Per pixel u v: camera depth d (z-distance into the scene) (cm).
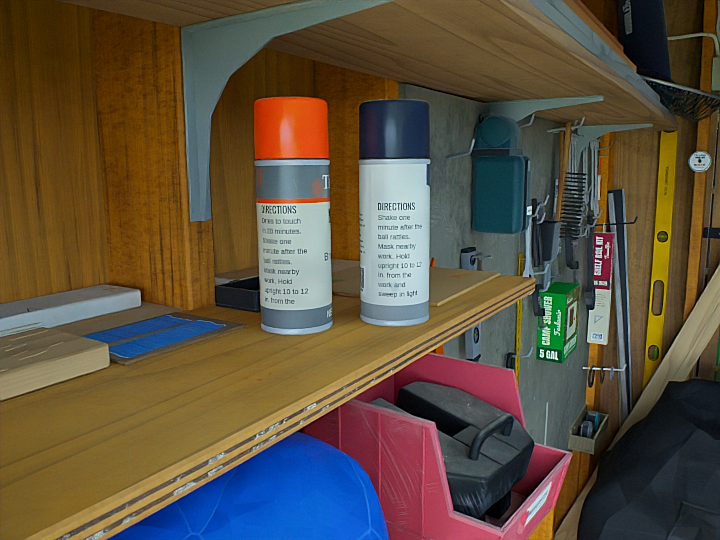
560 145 163.9
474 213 117.5
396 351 46.3
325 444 46.2
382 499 67.4
